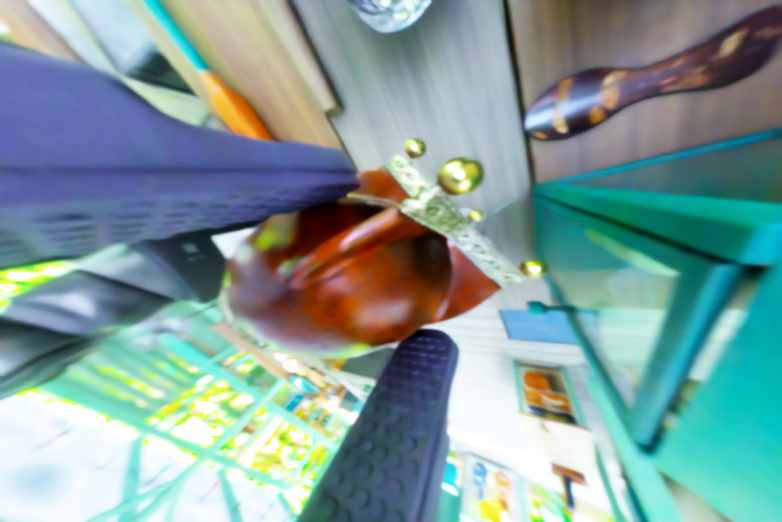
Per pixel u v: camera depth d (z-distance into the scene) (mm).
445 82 140
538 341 1317
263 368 2700
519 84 129
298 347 54
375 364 2001
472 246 60
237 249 56
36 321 248
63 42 743
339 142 195
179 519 2230
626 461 852
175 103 1033
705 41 95
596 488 2480
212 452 1995
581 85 116
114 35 664
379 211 57
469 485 3199
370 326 51
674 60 101
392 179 69
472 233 58
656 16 97
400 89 151
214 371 2152
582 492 2748
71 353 260
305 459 4610
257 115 209
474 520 2860
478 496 3055
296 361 2446
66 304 253
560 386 1422
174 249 292
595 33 106
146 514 1617
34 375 236
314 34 150
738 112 105
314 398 2711
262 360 2488
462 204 187
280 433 2832
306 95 179
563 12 106
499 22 115
